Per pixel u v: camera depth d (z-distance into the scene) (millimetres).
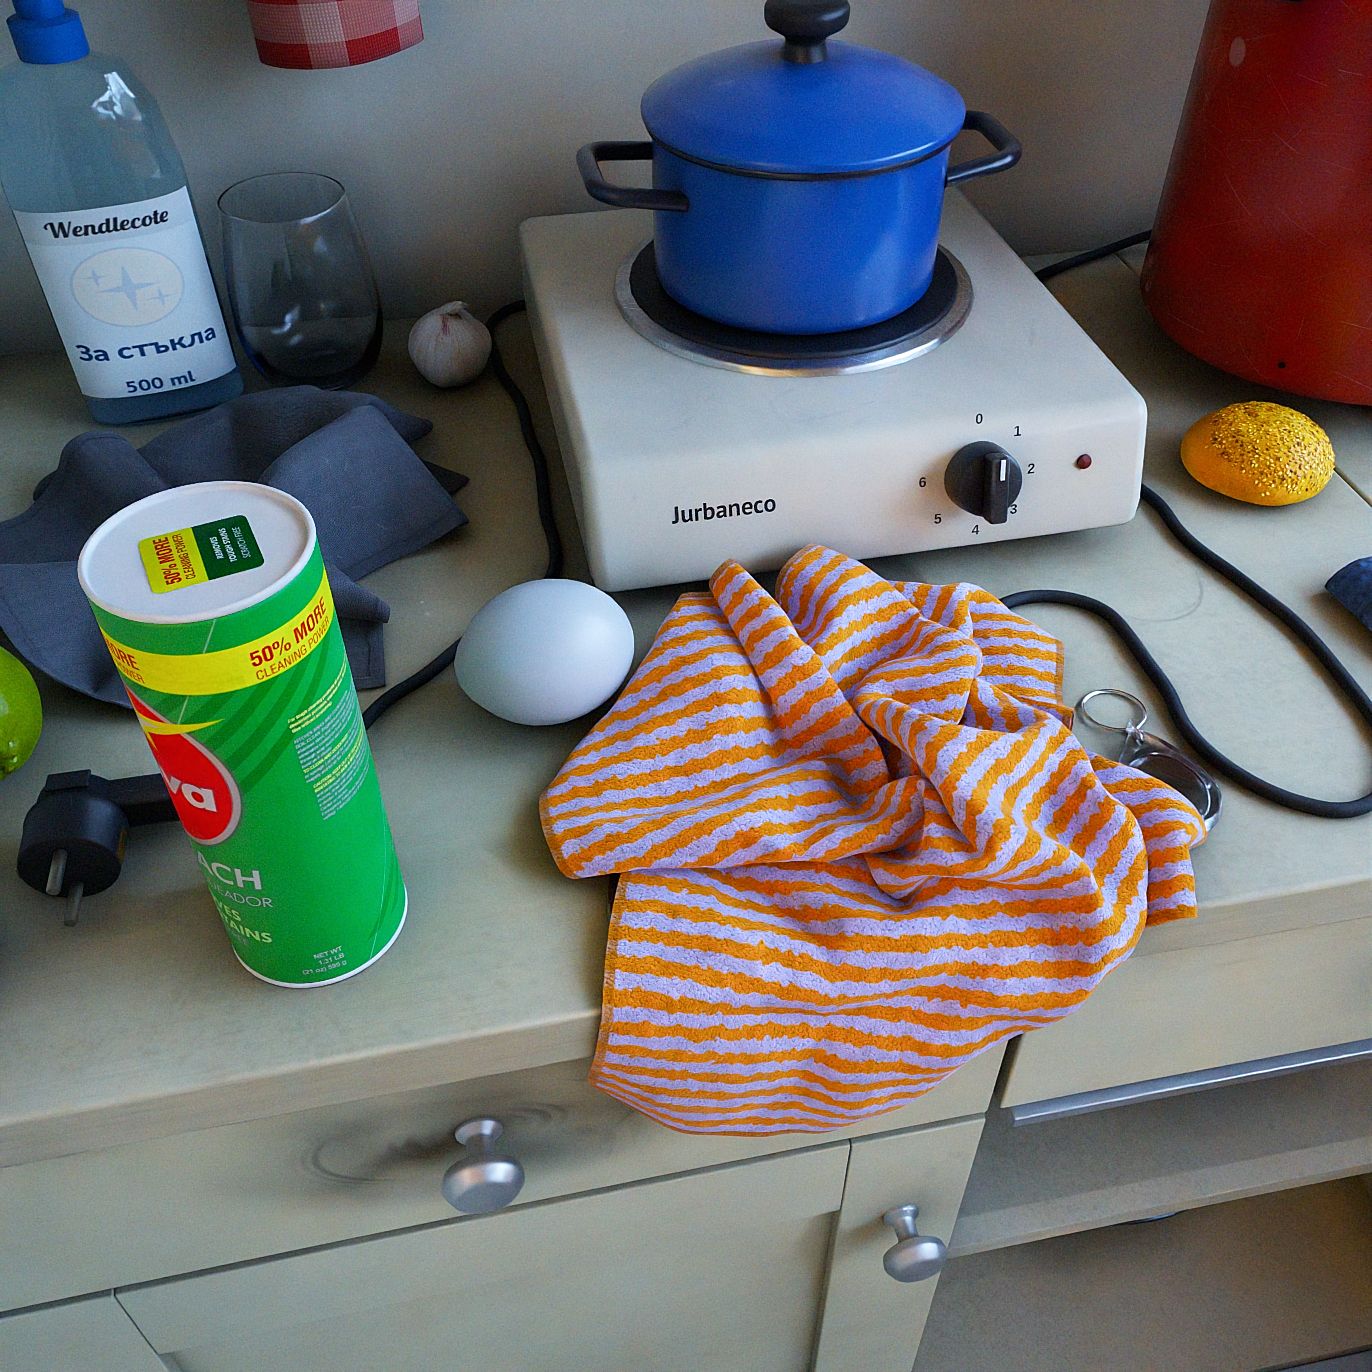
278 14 663
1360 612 616
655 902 492
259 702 383
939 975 487
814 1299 777
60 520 682
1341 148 648
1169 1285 1145
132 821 517
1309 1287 1145
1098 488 640
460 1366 737
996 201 887
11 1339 592
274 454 702
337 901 452
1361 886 515
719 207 623
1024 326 682
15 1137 447
